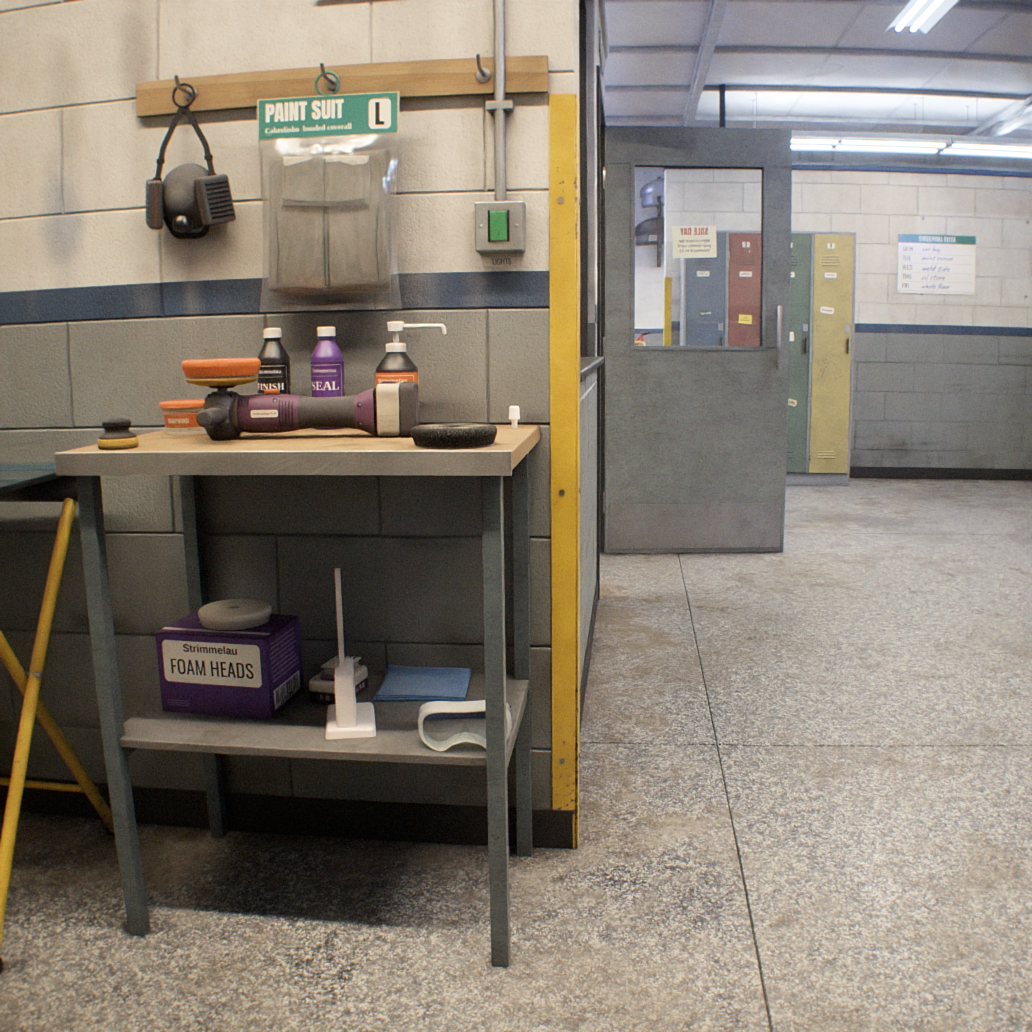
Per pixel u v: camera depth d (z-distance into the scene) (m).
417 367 1.953
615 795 2.354
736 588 4.305
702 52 8.294
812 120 11.602
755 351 4.828
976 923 1.763
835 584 4.355
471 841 2.118
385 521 2.014
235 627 1.796
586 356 3.797
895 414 7.562
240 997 1.582
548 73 1.835
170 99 1.882
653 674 3.214
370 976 1.653
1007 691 2.981
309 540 2.035
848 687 3.060
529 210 1.881
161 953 1.695
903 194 7.262
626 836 2.153
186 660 1.787
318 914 1.843
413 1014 1.553
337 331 1.954
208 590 2.075
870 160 12.577
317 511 2.023
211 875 1.972
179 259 1.955
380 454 1.512
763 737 2.687
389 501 2.006
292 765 2.129
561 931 1.794
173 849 2.073
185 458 1.540
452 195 1.888
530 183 1.871
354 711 1.712
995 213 7.221
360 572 2.038
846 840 2.107
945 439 7.561
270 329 1.872
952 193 7.225
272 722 1.770
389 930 1.795
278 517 2.033
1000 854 2.010
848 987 1.599
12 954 1.656
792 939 1.748
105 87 1.904
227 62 1.875
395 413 1.704
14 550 2.101
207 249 1.947
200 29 1.867
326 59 1.860
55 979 1.595
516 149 1.862
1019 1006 1.511
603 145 4.692
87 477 1.590
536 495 1.978
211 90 1.872
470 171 1.877
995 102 10.378
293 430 1.725
